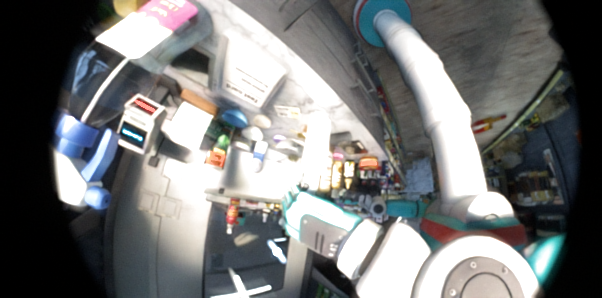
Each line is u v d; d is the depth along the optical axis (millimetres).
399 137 1597
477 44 368
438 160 182
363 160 501
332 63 266
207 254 296
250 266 404
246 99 240
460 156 136
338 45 336
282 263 528
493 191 1308
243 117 302
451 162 149
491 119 823
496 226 51
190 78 183
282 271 510
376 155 486
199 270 252
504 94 498
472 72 565
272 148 623
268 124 331
